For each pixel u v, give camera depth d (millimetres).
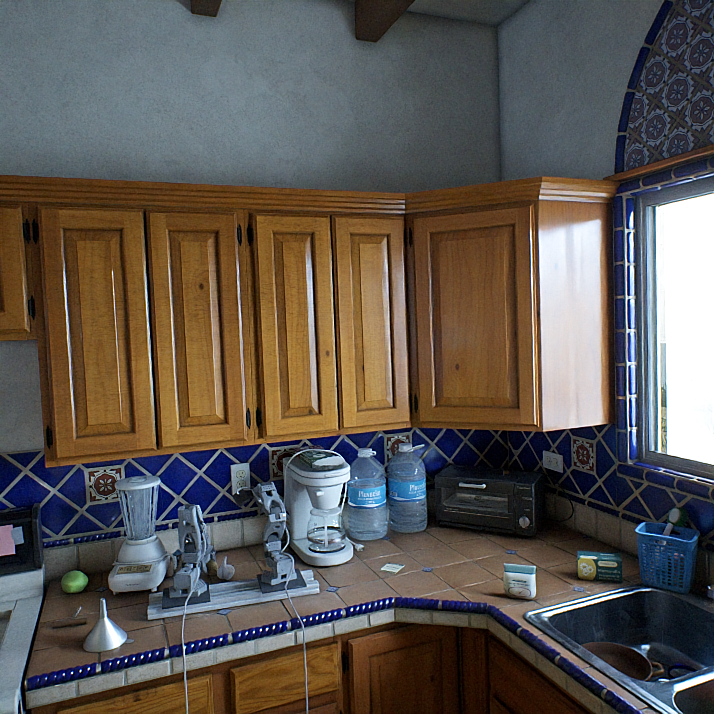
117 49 2087
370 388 2121
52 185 1718
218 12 2206
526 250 1990
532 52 2441
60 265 1748
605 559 1891
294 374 2018
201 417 1916
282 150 2312
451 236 2092
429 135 2539
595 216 2075
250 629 1674
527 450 2598
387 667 1856
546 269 2008
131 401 1842
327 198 2021
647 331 2060
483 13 2524
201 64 2191
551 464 2447
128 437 1833
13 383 2009
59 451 1765
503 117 2639
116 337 1812
